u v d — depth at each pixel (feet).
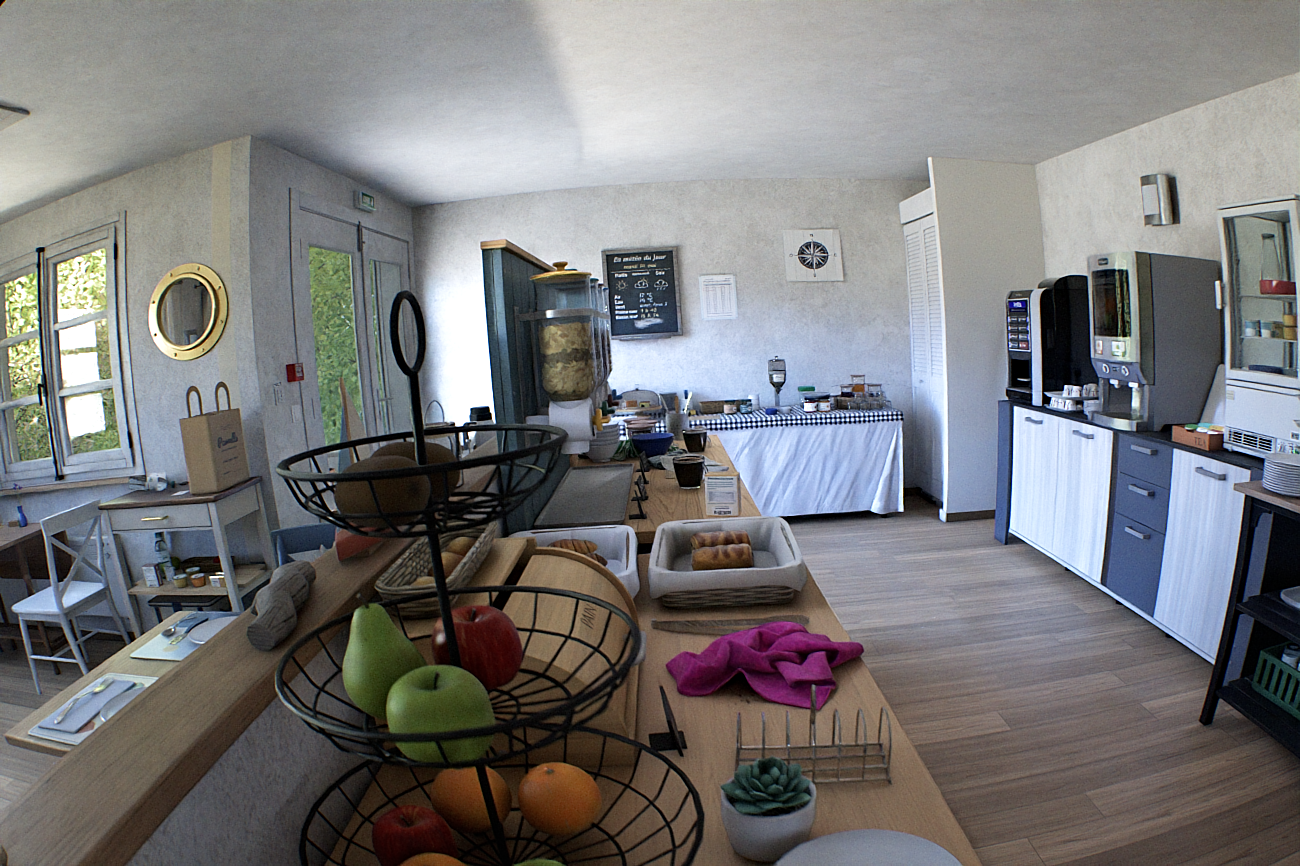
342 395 2.981
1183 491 7.519
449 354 16.245
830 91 9.128
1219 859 4.104
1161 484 7.994
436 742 1.258
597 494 6.420
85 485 8.956
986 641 9.003
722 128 11.164
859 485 15.097
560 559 3.525
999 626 9.415
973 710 7.327
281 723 1.918
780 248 15.870
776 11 6.317
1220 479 6.679
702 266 15.936
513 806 2.261
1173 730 6.145
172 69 5.286
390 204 14.048
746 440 14.801
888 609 10.435
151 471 9.173
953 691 7.810
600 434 7.902
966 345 13.915
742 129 11.258
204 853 1.361
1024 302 11.452
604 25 6.552
